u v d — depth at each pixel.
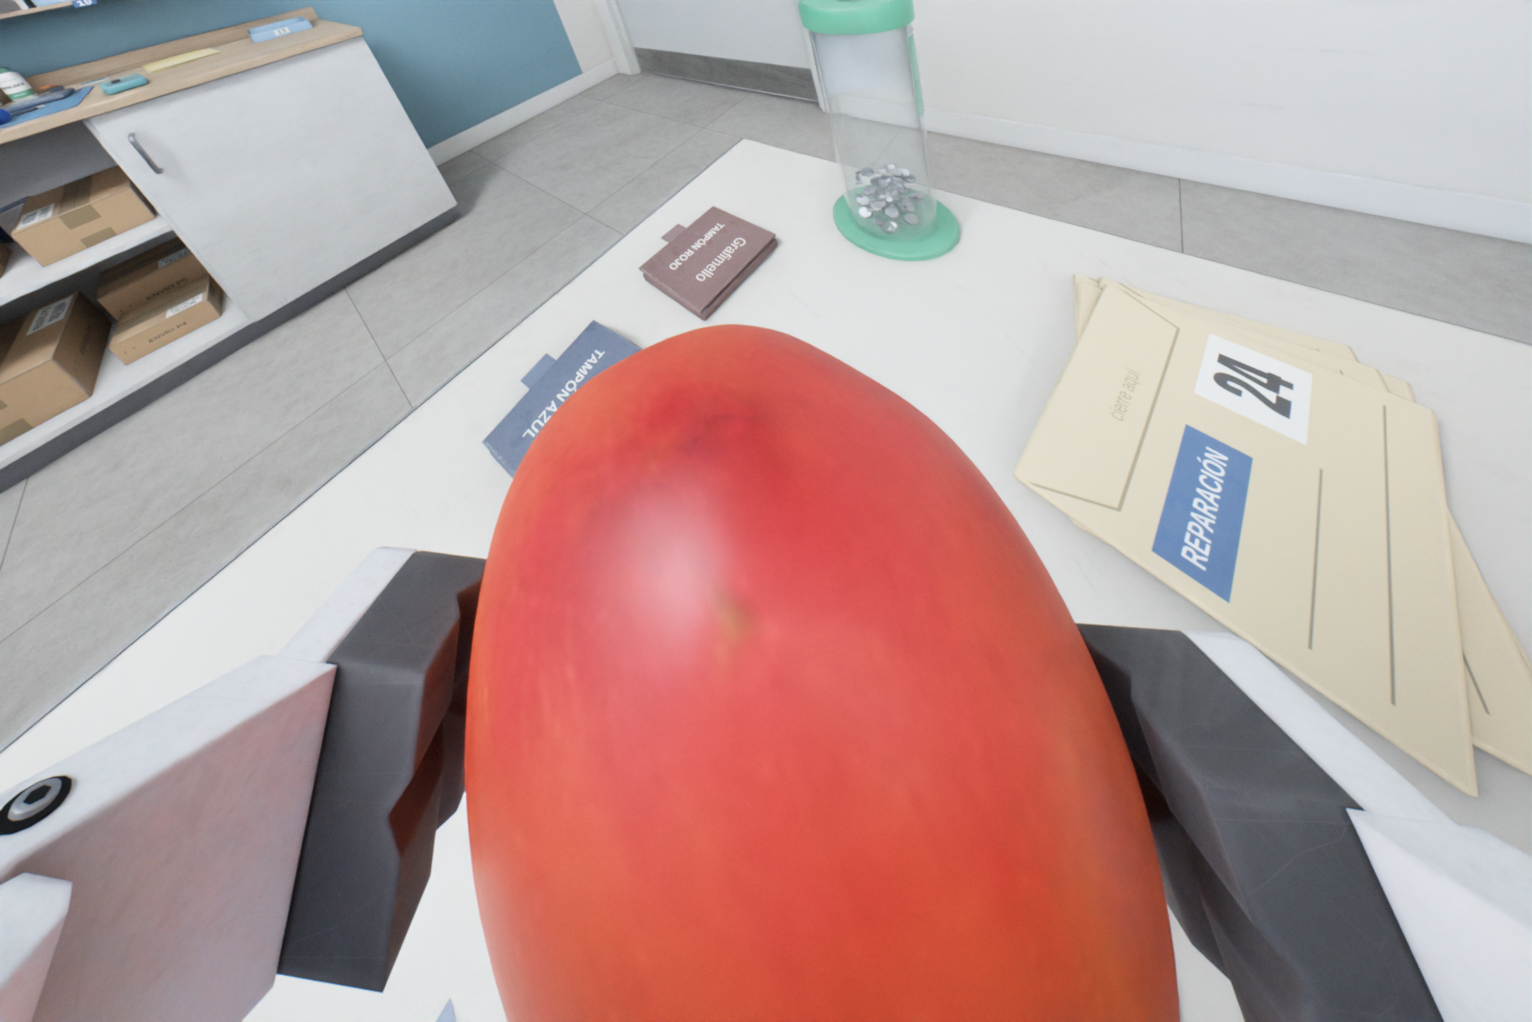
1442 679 0.158
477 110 2.085
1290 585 0.182
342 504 0.283
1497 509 0.198
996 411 0.265
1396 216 0.949
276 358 1.155
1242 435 0.226
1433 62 0.844
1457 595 0.175
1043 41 1.225
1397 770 0.151
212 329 1.172
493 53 2.128
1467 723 0.151
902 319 0.327
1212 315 0.285
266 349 1.189
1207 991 0.128
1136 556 0.196
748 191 0.491
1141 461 0.224
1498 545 0.189
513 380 0.338
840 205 0.436
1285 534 0.194
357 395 1.016
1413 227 0.928
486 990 0.146
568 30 2.399
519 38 2.214
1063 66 1.220
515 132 2.133
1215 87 1.048
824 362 0.057
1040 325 0.305
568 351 0.337
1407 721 0.152
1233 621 0.177
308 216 1.247
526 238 1.409
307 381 1.074
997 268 0.350
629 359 0.063
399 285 1.320
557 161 1.812
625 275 0.413
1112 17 1.111
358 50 1.315
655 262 0.403
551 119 2.194
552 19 2.333
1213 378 0.250
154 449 0.986
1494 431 0.220
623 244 0.450
